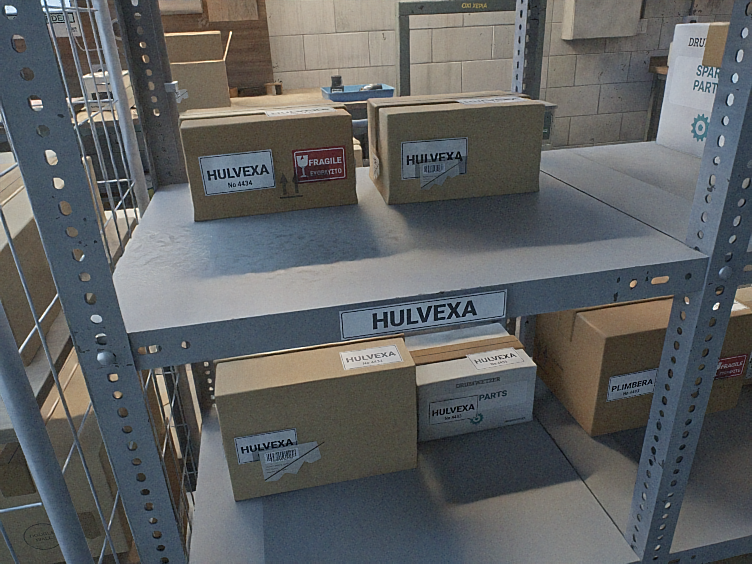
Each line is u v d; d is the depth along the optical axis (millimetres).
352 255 617
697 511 833
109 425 511
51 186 419
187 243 670
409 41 3197
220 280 571
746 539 795
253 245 656
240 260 616
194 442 1390
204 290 551
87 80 2828
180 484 1154
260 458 855
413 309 525
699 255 581
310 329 516
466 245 630
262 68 3372
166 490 553
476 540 802
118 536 963
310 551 796
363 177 910
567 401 1044
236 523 846
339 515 852
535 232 658
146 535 571
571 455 947
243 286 556
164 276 585
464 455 956
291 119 720
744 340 972
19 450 894
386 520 840
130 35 822
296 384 819
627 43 3819
